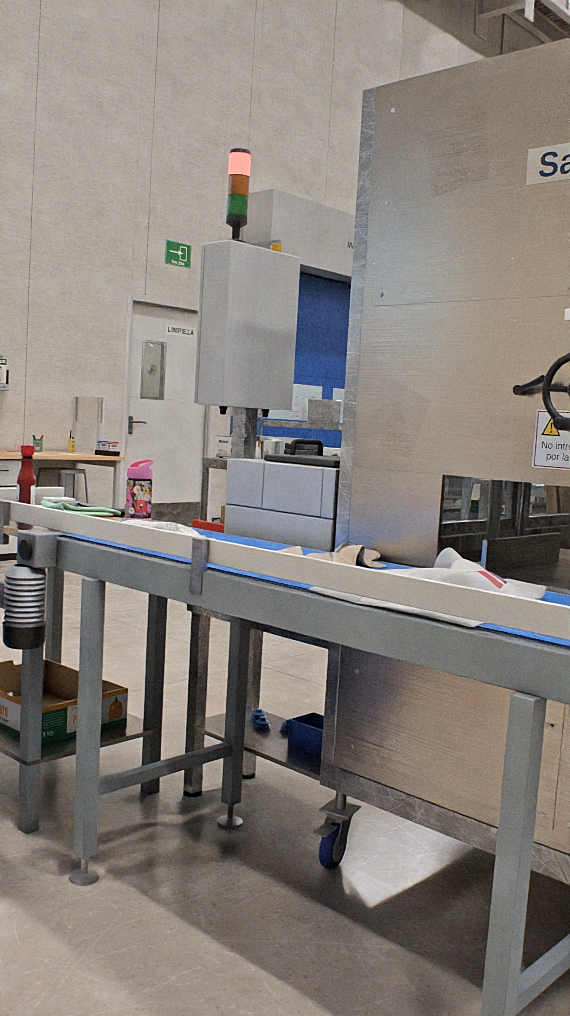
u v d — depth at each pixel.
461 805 1.958
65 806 2.488
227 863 2.219
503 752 1.882
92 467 7.719
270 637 4.621
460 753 1.954
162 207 7.955
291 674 3.956
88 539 2.121
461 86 1.900
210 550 1.786
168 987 1.712
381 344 2.069
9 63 6.764
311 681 3.864
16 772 2.702
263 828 2.426
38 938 1.847
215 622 4.893
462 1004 1.708
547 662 1.285
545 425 1.798
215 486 8.777
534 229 1.798
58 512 2.149
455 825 1.970
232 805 2.434
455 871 2.241
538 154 1.785
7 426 7.095
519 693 1.311
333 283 9.632
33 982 1.700
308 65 9.078
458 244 1.919
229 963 1.802
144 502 2.454
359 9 9.542
